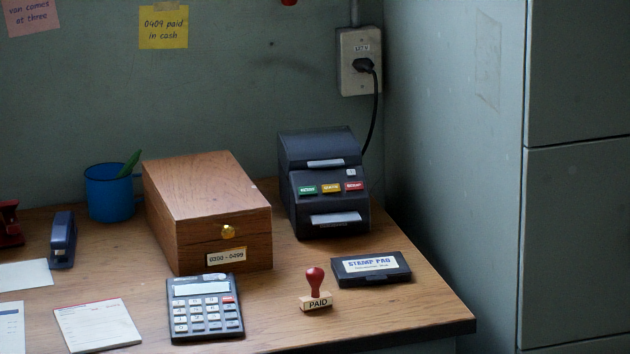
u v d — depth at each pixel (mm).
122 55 2358
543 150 1916
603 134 1934
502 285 2059
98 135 2397
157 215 2213
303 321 1985
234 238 2108
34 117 2354
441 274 2322
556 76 1880
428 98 2272
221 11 2378
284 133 2341
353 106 2511
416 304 2024
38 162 2384
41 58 2321
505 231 2020
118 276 2138
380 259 2128
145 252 2216
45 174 2396
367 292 2064
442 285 2078
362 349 1949
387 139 2517
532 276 1986
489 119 2025
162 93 2402
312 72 2465
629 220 1998
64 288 2105
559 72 1879
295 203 2215
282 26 2418
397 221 2522
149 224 2303
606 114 1924
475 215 2131
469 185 2140
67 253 2207
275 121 2479
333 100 2496
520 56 1886
